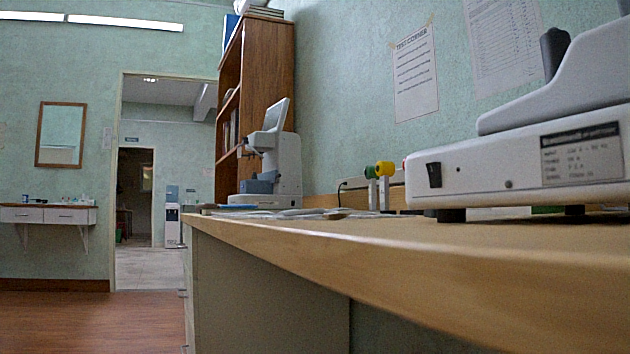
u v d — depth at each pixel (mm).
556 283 76
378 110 1210
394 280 137
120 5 3313
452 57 889
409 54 1055
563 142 182
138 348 1811
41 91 2962
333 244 186
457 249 109
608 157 157
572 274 72
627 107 149
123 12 3323
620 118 151
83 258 3012
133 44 3349
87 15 3173
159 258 5602
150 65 3406
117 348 1775
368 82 1272
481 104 803
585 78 221
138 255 5843
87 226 3040
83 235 3033
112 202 3166
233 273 1140
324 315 1249
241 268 1152
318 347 1228
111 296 2923
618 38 196
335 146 1496
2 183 2761
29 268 2798
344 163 1421
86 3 3172
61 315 2228
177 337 2049
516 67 707
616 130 153
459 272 106
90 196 3090
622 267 62
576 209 388
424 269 121
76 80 3105
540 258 81
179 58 3528
